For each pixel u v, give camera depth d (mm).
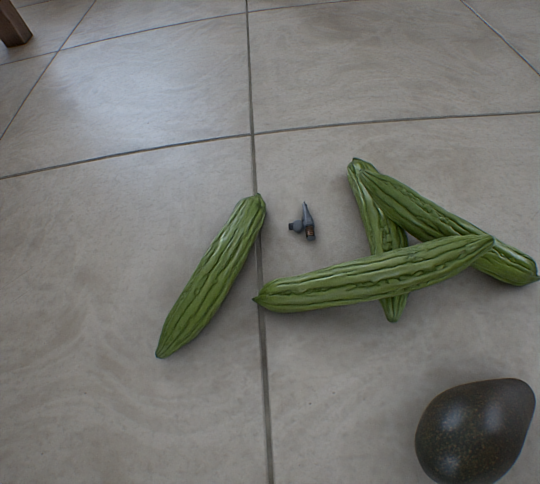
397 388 261
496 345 267
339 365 277
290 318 305
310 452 243
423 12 605
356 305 304
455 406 196
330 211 363
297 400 266
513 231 323
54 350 311
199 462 247
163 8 765
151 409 273
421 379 262
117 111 522
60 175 454
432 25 572
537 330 268
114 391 284
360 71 503
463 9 600
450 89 459
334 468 235
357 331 291
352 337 289
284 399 268
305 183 387
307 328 298
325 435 249
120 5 829
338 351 284
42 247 385
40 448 262
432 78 477
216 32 639
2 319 337
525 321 274
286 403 266
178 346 284
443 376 260
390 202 287
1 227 415
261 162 414
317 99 472
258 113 469
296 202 374
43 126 534
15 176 472
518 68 475
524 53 496
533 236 317
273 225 361
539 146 382
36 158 486
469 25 562
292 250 342
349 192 373
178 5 762
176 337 280
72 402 282
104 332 317
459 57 504
